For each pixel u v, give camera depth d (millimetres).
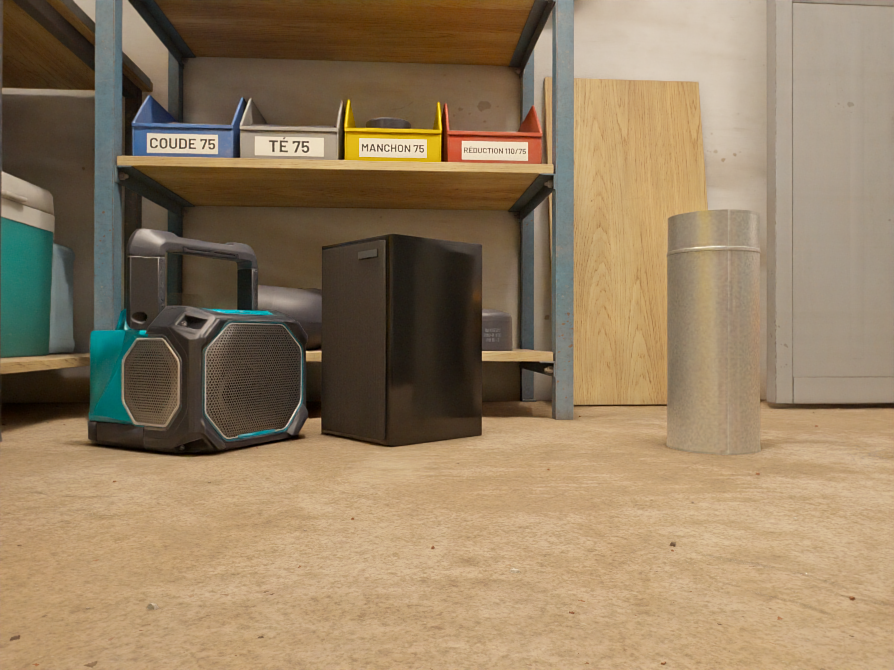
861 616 394
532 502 662
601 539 542
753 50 1760
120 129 1288
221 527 574
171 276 1652
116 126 1270
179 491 705
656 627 378
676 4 1747
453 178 1362
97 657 342
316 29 1510
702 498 680
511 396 1712
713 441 937
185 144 1298
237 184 1421
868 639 364
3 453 929
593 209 1655
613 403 1580
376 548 518
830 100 1529
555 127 1322
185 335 900
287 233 1676
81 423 1247
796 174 1523
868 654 347
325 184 1419
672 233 987
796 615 395
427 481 757
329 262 1098
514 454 931
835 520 600
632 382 1591
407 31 1518
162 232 972
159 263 951
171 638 363
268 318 1013
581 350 1596
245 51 1627
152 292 948
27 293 1321
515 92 1717
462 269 1077
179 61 1620
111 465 845
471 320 1089
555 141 1321
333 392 1087
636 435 1112
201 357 900
